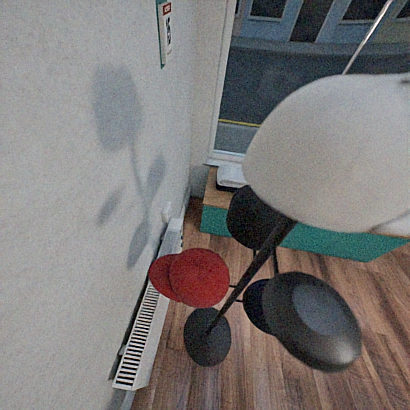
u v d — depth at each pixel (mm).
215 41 1212
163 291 578
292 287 247
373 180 175
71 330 435
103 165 430
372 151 166
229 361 1273
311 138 180
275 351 1332
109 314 610
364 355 1385
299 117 189
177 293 550
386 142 163
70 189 346
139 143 600
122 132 489
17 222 269
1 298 273
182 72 994
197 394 1170
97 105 384
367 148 166
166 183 1035
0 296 271
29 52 259
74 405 531
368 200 185
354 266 1808
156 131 738
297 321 223
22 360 332
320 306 230
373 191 180
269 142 211
